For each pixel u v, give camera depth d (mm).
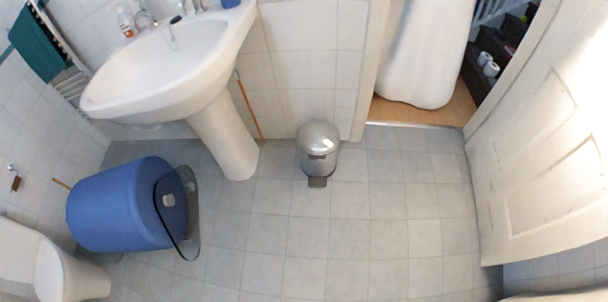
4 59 369
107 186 670
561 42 282
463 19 733
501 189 729
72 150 1080
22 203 625
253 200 1113
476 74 1171
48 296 461
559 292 305
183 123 1203
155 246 719
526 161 568
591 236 194
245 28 474
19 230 513
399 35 958
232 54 427
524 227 542
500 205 723
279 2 556
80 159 1163
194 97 428
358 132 1124
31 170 715
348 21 593
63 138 988
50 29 411
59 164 961
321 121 945
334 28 625
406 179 1072
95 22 527
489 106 856
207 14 509
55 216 898
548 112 429
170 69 620
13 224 478
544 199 449
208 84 398
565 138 349
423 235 924
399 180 1075
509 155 688
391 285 839
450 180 1032
